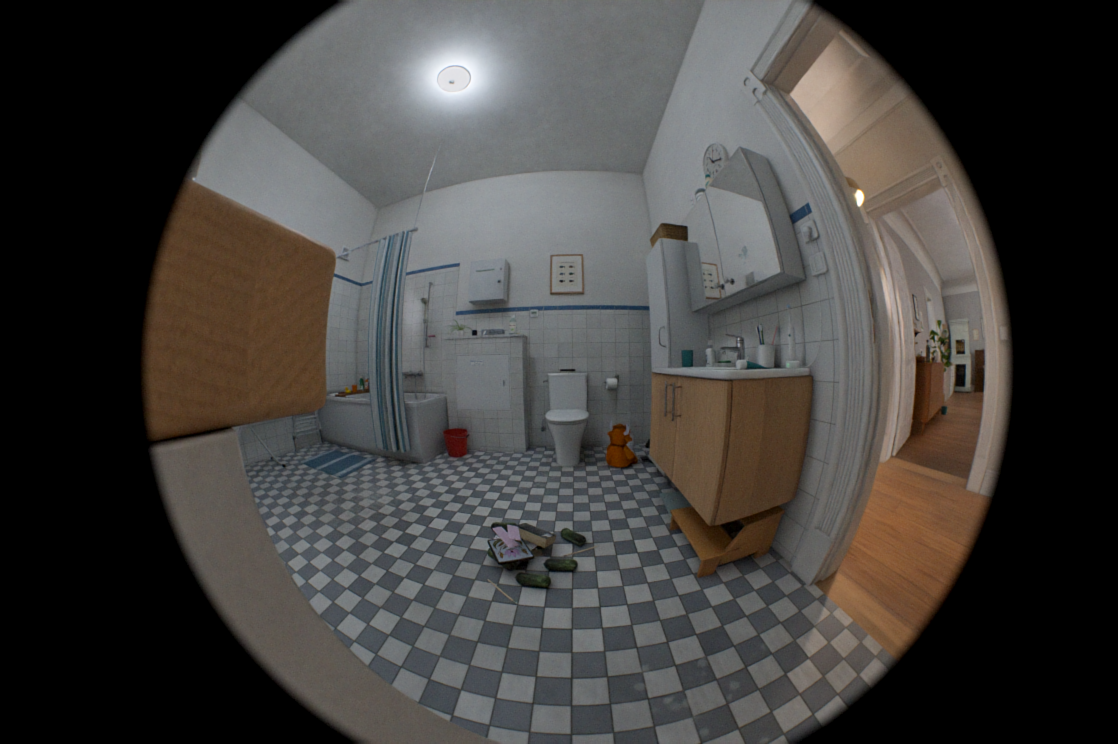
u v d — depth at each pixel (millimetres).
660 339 1635
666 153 1701
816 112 638
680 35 512
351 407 1792
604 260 2533
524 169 2436
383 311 1612
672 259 1494
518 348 2316
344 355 2288
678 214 1766
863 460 376
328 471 1232
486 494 1454
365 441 1796
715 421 714
